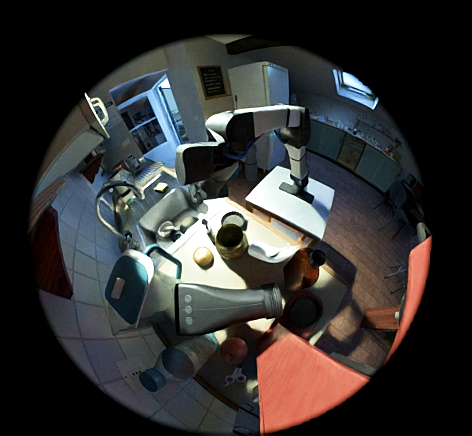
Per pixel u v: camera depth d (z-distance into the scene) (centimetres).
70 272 15.5
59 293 8.7
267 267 40.7
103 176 91.6
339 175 182.3
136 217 66.9
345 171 187.6
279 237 45.2
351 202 147.2
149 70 47.4
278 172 70.8
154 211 69.4
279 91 88.6
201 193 28.8
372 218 125.2
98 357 8.1
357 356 49.0
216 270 43.0
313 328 26.1
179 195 76.3
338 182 172.7
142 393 8.0
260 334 30.3
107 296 17.5
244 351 23.8
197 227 53.1
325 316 28.4
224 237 46.9
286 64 63.8
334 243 123.9
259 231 47.9
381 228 107.1
